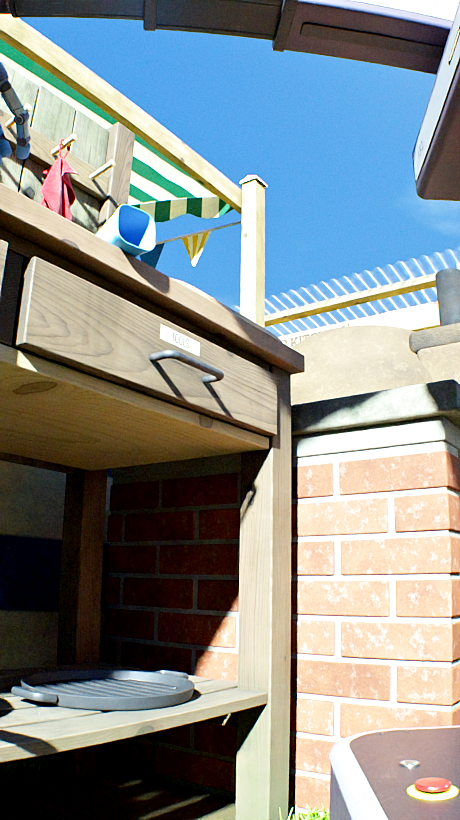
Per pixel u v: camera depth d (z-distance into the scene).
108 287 0.859
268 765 1.015
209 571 1.343
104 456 1.243
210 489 1.387
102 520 1.447
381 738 0.740
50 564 1.546
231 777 1.207
